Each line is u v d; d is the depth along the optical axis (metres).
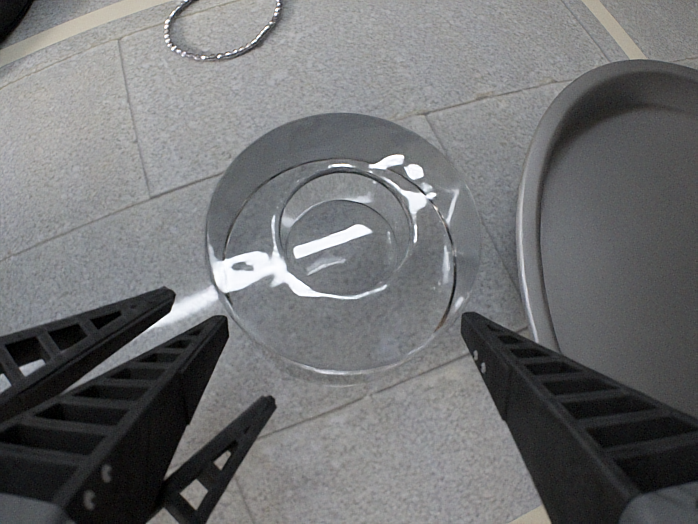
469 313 0.169
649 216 0.224
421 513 0.177
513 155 0.231
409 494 0.179
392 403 0.191
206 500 0.109
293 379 0.192
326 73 0.241
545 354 0.127
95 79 0.235
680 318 0.207
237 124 0.228
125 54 0.241
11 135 0.222
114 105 0.229
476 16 0.263
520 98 0.243
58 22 0.249
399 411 0.190
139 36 0.245
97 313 0.125
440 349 0.199
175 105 0.230
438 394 0.193
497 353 0.130
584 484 0.076
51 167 0.216
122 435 0.085
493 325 0.154
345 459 0.183
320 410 0.188
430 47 0.251
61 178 0.214
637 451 0.074
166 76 0.236
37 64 0.238
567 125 0.223
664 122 0.248
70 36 0.245
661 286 0.212
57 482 0.074
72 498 0.063
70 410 0.097
